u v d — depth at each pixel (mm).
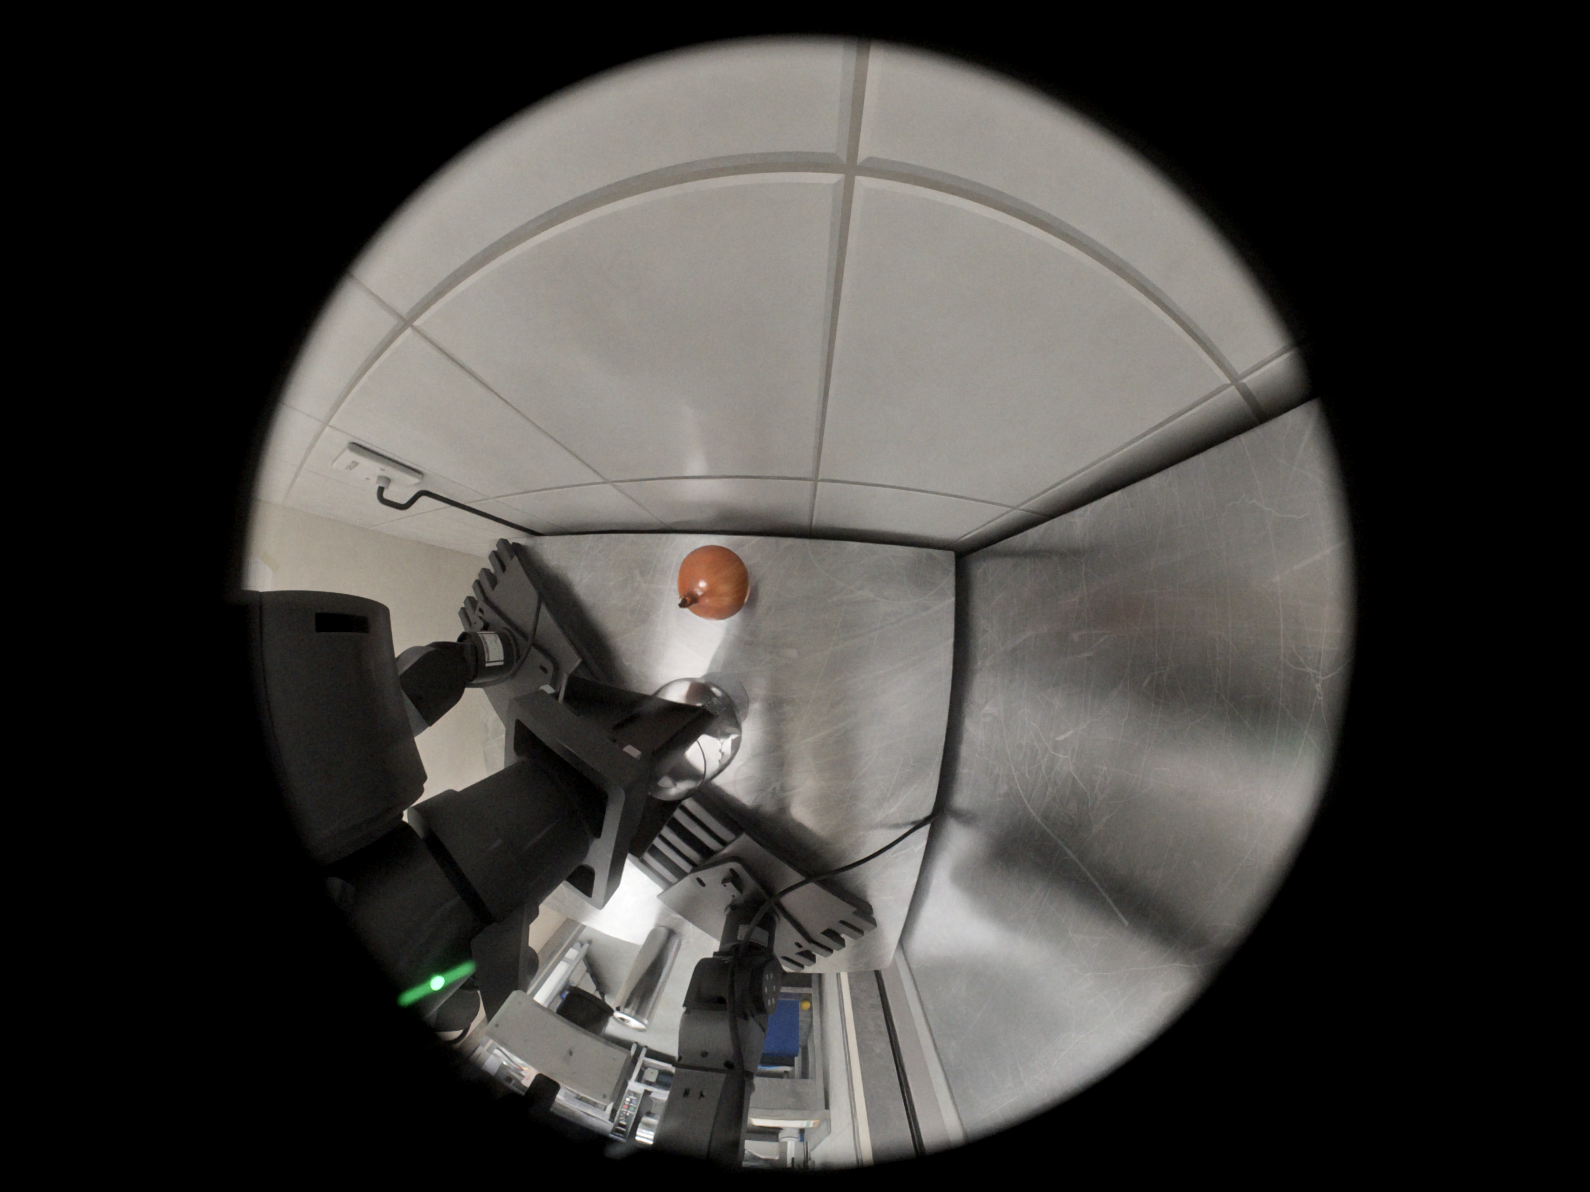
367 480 106
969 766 268
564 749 86
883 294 72
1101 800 108
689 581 255
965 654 313
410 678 127
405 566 347
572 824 80
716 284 70
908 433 156
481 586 292
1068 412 103
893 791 304
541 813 71
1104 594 134
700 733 160
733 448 187
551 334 76
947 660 317
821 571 326
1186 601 77
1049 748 165
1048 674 181
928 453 173
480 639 215
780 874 252
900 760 308
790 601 323
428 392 73
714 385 126
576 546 330
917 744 309
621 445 174
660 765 119
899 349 97
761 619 322
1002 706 233
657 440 173
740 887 240
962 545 364
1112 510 125
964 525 292
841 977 628
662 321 84
